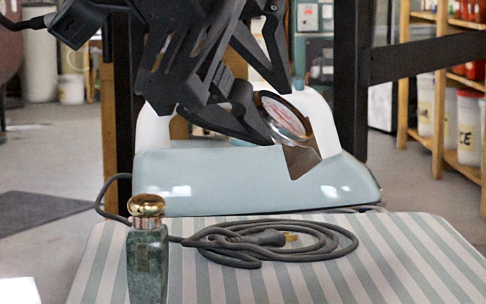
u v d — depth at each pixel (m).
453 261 0.836
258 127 0.675
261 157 1.037
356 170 1.070
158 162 1.016
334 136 1.057
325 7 8.169
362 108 1.826
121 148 2.115
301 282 0.782
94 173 5.473
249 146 1.043
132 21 2.053
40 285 3.542
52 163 5.758
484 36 2.329
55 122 7.293
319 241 0.877
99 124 7.191
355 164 1.072
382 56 1.835
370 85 1.802
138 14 0.653
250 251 0.868
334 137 1.057
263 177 1.032
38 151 6.138
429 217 0.983
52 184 5.198
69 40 0.685
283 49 0.712
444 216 4.497
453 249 0.871
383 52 1.837
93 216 4.524
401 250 0.869
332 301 0.737
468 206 4.683
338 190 1.059
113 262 0.837
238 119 0.654
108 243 0.895
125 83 2.079
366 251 0.866
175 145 1.051
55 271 3.705
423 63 2.014
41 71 8.315
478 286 0.770
